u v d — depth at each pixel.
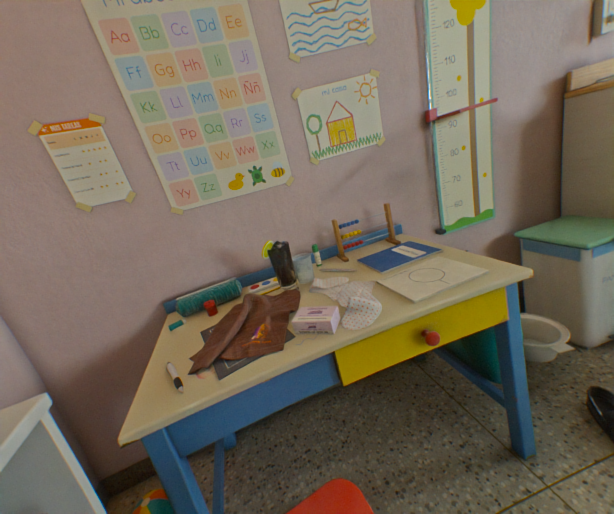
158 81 0.864
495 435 0.958
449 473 0.890
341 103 1.011
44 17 0.784
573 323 1.183
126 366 1.017
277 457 1.051
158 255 0.963
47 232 0.877
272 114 0.959
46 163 0.843
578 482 0.820
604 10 1.163
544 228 1.237
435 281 0.741
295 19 0.923
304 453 1.038
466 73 1.102
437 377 1.195
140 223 0.930
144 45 0.841
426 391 1.147
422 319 0.680
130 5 0.818
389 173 1.118
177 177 0.926
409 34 1.026
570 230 1.169
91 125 0.847
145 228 0.936
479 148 1.186
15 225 0.856
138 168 0.897
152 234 0.945
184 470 0.618
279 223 1.046
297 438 1.094
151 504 0.906
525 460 0.884
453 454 0.932
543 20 1.143
